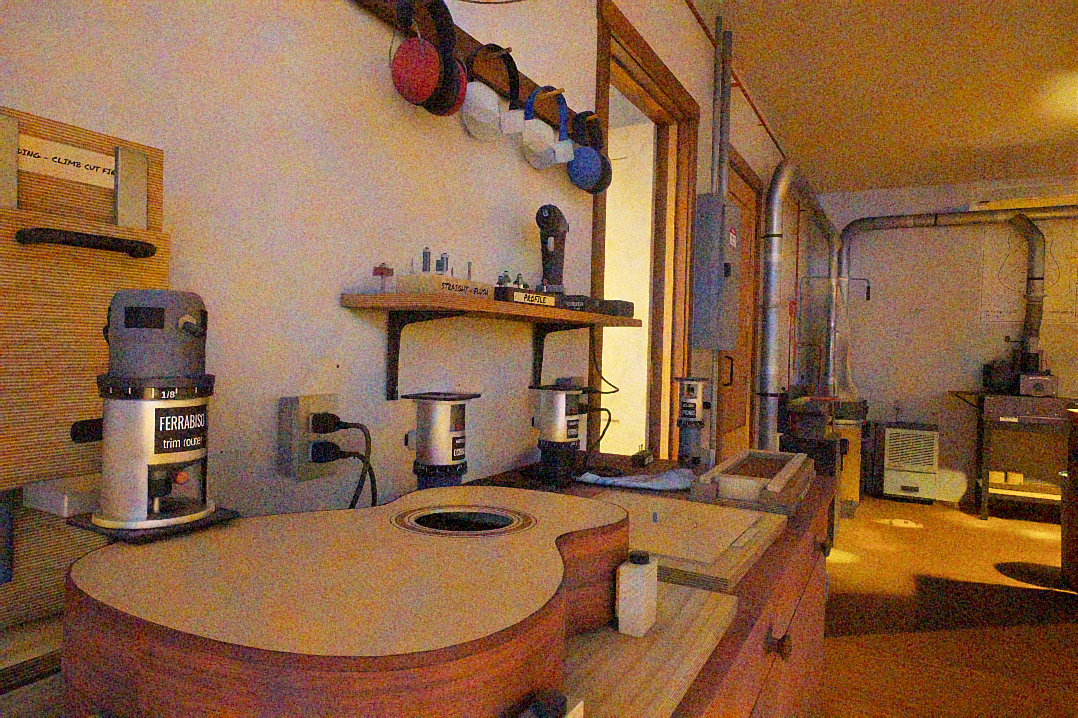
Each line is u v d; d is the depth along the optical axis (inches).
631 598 23.41
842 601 122.98
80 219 23.37
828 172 199.97
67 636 15.94
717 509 41.22
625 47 77.80
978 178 202.47
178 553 18.70
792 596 39.80
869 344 220.25
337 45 39.39
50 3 26.29
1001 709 86.78
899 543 161.49
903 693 90.24
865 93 138.32
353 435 41.45
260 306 35.22
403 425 45.57
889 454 207.04
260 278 35.17
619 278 105.94
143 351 20.10
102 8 27.97
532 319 52.25
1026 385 181.07
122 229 24.60
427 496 27.96
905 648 104.03
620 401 105.33
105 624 14.57
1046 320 198.00
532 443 61.51
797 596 41.78
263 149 35.11
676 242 102.74
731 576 29.74
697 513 40.09
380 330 43.31
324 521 23.00
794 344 193.28
